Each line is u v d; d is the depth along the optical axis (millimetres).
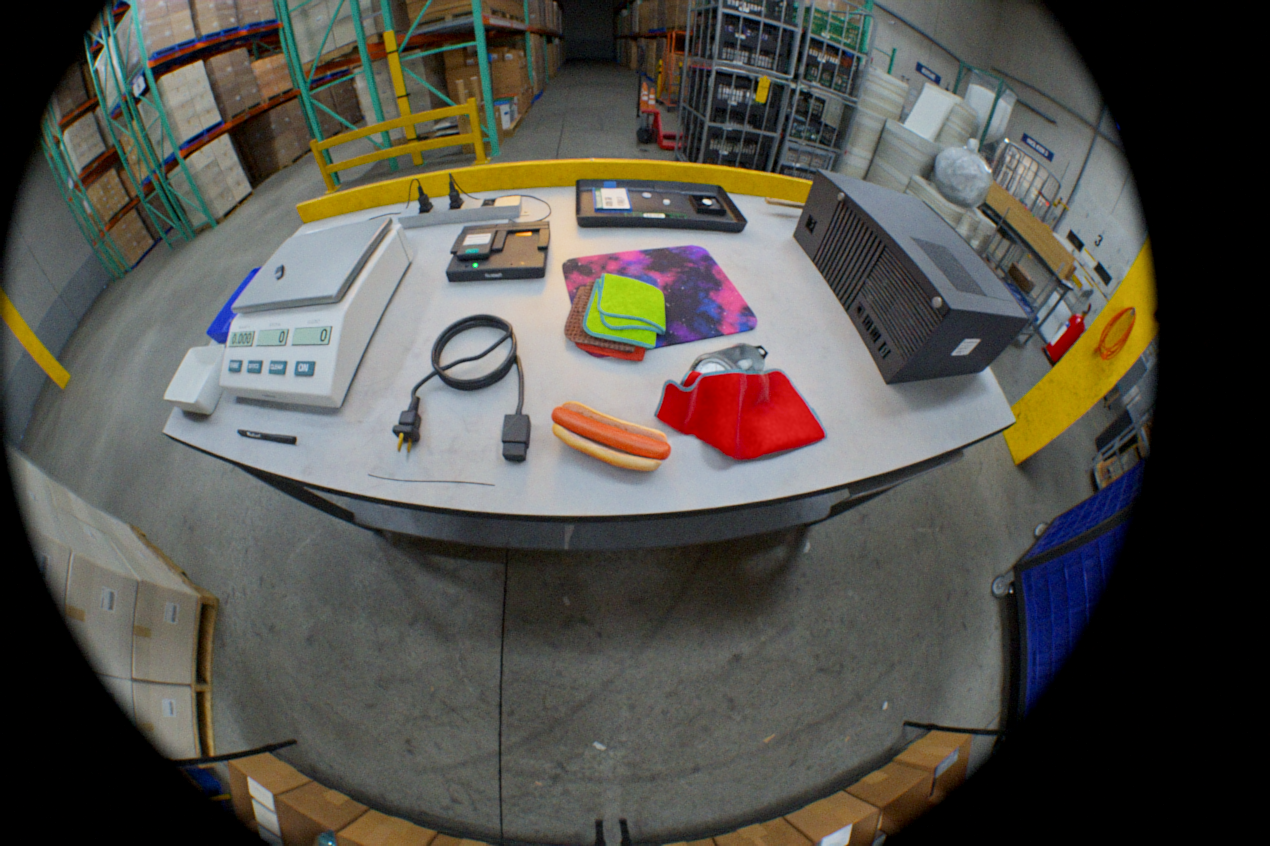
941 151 1445
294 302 381
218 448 329
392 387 410
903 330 346
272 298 385
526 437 345
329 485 318
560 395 400
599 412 352
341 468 333
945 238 378
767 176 714
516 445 341
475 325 471
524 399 398
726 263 563
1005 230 1447
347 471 332
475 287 533
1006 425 290
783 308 489
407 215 660
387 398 399
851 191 445
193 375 409
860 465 312
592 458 349
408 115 2984
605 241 607
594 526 913
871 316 416
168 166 2579
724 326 459
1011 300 271
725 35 1579
